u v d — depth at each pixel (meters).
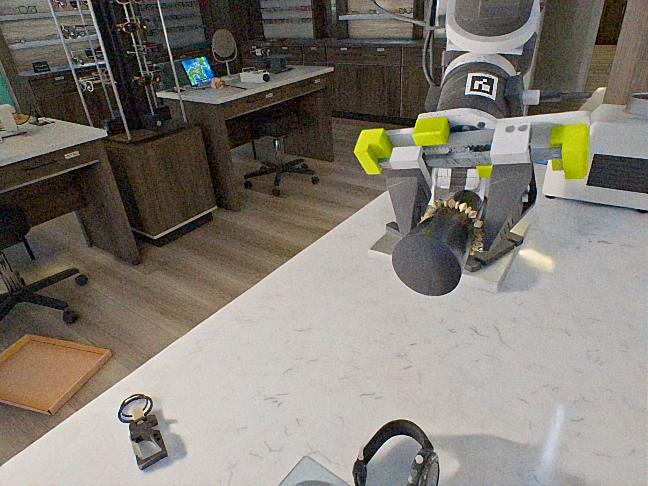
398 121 4.617
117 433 0.445
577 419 0.426
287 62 5.031
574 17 5.034
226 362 0.521
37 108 3.876
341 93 4.786
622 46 0.924
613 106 0.819
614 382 0.462
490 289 0.603
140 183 2.394
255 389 0.483
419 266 0.282
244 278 2.291
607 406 0.437
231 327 0.576
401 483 0.382
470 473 0.386
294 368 0.506
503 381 0.472
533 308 0.572
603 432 0.413
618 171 0.760
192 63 2.880
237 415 0.455
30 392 1.693
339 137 4.376
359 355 0.518
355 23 4.780
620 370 0.475
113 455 0.423
